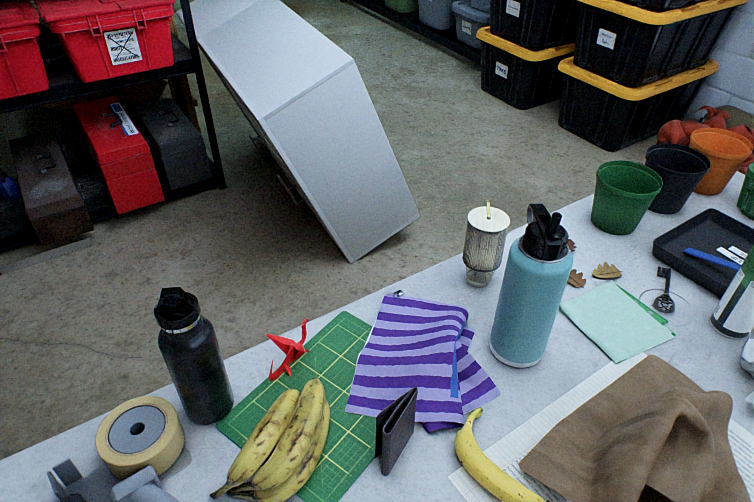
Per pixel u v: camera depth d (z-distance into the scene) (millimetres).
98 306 2005
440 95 3420
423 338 898
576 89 2902
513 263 787
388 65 3779
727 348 938
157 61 2068
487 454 782
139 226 2370
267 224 2392
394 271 2170
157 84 2695
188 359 714
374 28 4356
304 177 1842
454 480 752
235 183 2635
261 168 2742
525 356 877
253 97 1730
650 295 1035
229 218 2422
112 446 732
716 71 2914
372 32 4285
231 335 1907
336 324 966
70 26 1822
